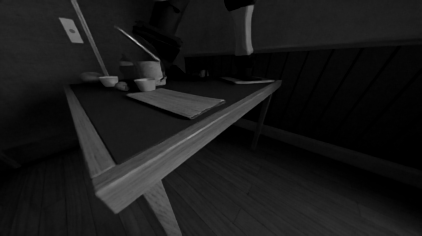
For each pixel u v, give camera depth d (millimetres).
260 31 779
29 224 483
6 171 697
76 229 467
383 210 517
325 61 642
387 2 473
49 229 468
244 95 330
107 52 856
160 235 448
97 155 120
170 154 131
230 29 894
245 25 409
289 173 693
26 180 666
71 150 894
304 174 686
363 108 623
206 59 1139
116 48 887
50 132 773
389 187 611
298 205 538
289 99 827
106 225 477
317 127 787
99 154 121
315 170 710
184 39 1221
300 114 821
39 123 726
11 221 492
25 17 584
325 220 486
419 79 492
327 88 680
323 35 614
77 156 836
